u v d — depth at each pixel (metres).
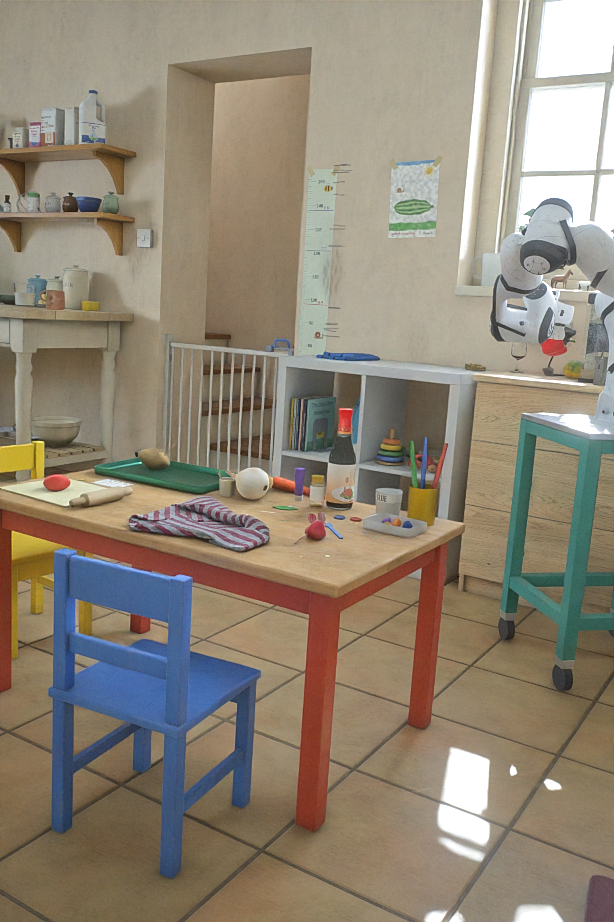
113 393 4.324
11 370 4.834
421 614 1.977
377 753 1.894
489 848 1.579
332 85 3.555
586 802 1.752
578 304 3.132
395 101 3.416
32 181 4.564
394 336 3.542
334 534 1.794
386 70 3.421
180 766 1.412
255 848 1.540
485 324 3.328
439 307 3.421
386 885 1.460
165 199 4.116
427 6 3.300
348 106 3.528
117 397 4.421
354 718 2.049
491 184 3.401
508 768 1.866
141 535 1.700
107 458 4.372
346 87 3.523
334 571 1.542
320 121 3.605
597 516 2.734
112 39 4.154
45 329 3.900
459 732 2.013
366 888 1.449
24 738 1.866
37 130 4.304
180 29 3.932
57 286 4.391
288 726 1.989
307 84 4.982
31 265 4.645
